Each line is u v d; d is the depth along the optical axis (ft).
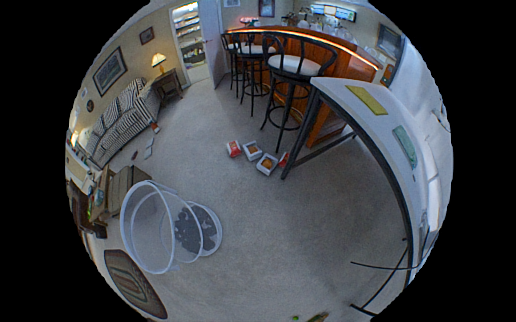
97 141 2.475
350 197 3.087
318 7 1.904
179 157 3.803
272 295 1.813
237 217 2.940
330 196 3.151
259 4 2.738
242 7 2.838
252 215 2.970
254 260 2.388
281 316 1.296
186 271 2.039
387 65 1.830
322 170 3.557
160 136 4.355
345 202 3.026
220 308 1.450
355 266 1.924
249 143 3.729
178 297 1.383
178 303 1.198
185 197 3.145
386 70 2.084
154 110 4.548
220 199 3.161
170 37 2.867
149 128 4.718
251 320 1.212
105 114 2.552
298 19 3.981
